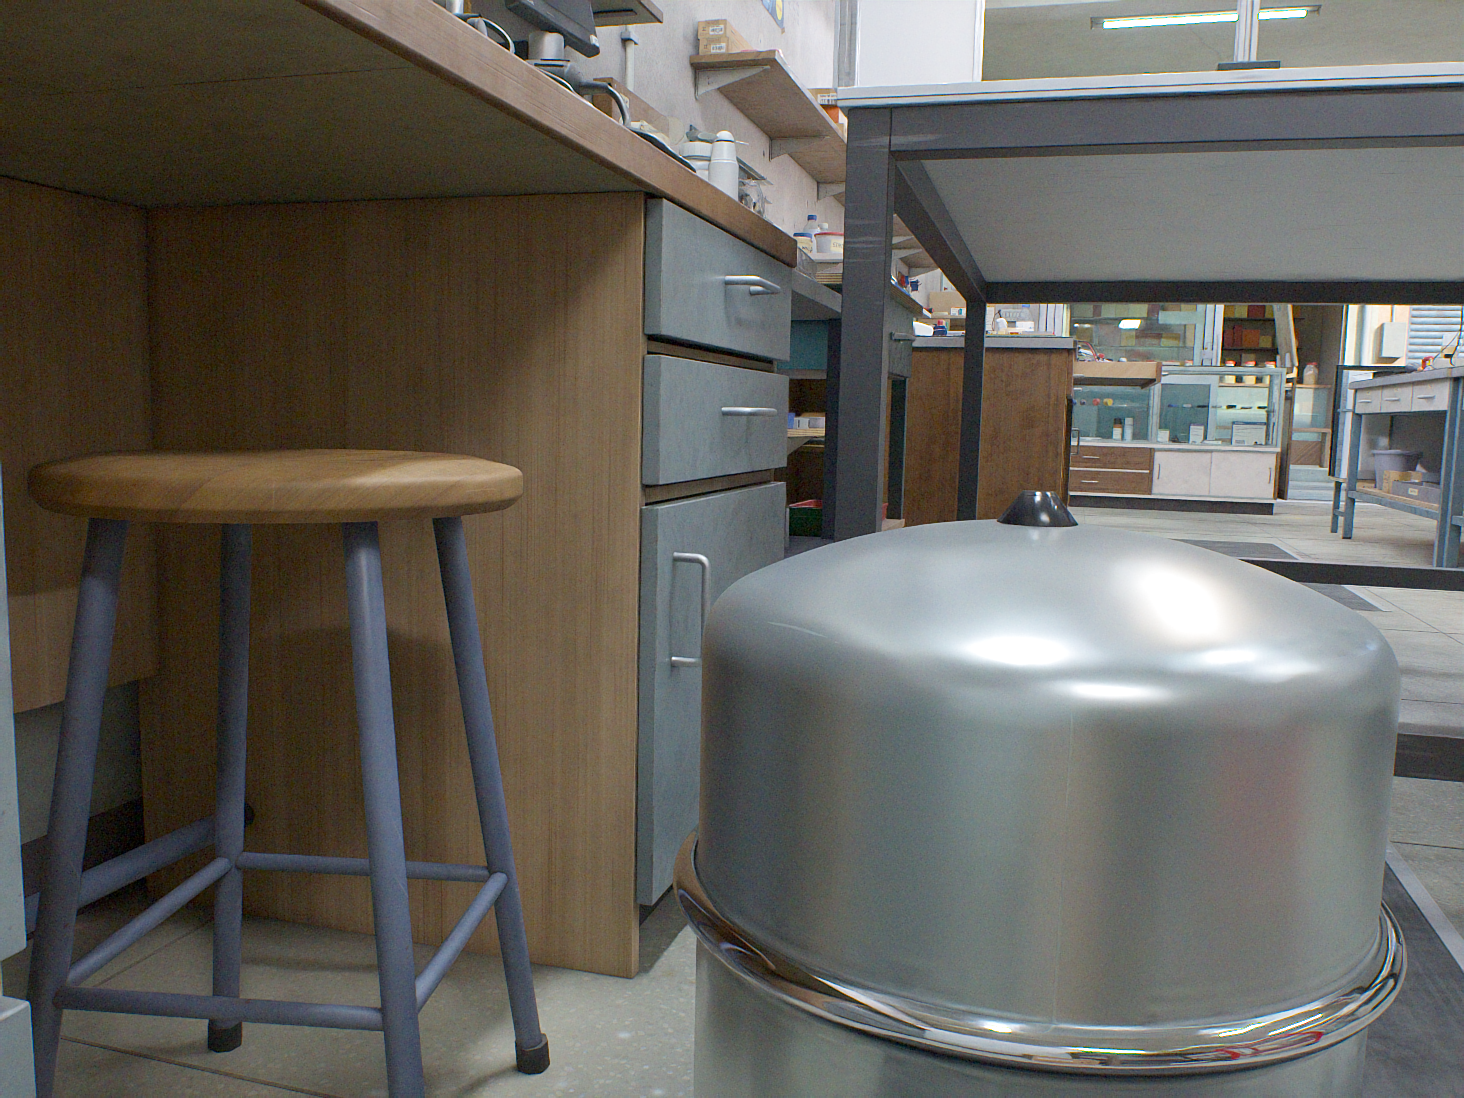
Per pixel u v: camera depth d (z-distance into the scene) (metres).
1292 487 10.805
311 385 1.126
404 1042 0.679
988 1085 0.545
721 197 1.164
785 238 1.420
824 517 2.105
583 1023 1.017
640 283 1.024
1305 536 5.850
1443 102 1.131
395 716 1.139
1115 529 0.703
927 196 1.625
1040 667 0.529
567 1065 0.950
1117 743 0.517
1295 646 0.555
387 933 0.678
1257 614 0.577
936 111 1.259
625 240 1.023
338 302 1.108
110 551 0.692
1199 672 0.527
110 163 0.942
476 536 1.094
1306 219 1.876
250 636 1.177
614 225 1.025
